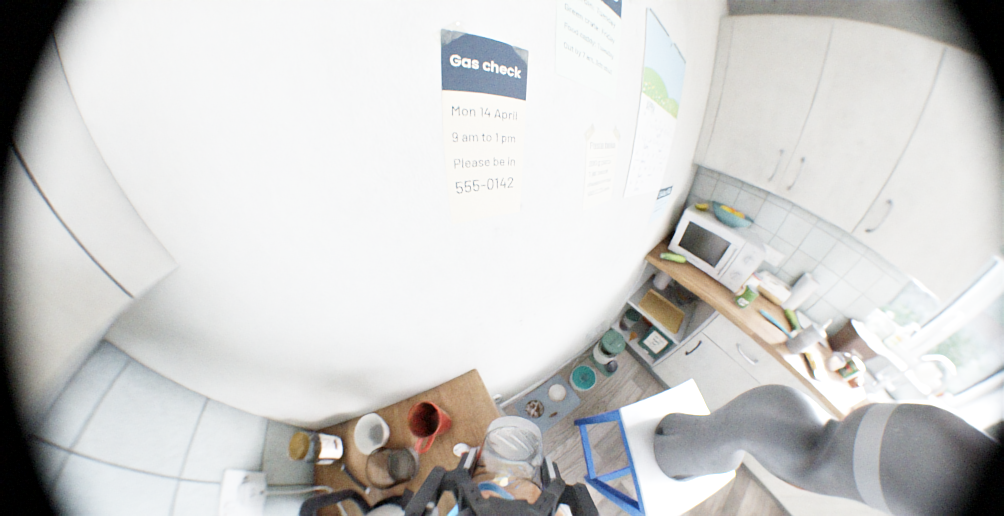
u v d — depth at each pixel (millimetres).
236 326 78
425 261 210
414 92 103
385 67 77
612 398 984
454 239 216
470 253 241
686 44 163
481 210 212
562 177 247
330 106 72
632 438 363
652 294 1079
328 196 110
